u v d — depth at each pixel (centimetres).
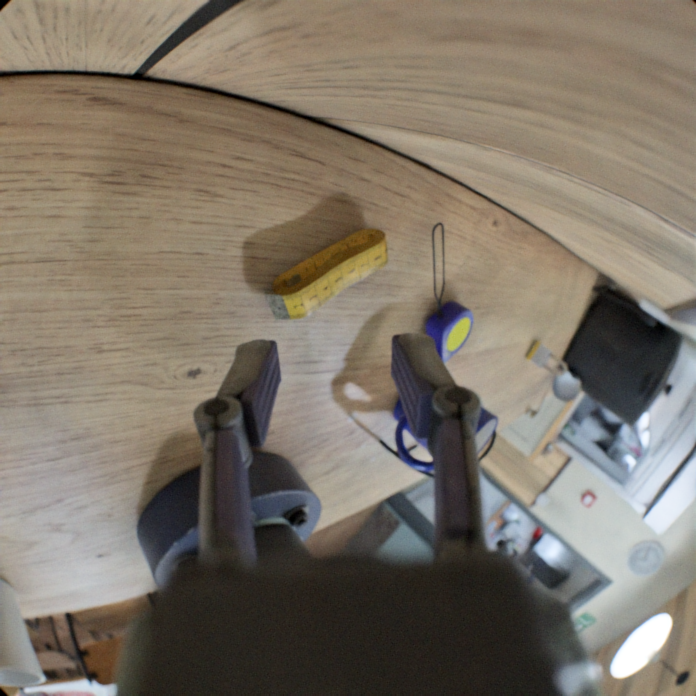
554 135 6.0
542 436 189.3
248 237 18.7
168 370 19.7
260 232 19.0
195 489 23.7
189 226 16.2
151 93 11.2
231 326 21.1
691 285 12.7
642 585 163.3
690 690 48.1
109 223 13.4
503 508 389.3
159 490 24.0
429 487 406.6
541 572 361.6
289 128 16.4
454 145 12.5
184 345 19.6
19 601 17.8
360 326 28.8
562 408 179.9
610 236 15.8
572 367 93.1
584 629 192.2
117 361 17.1
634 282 39.1
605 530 192.8
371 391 35.3
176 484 24.0
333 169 19.5
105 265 14.3
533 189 14.5
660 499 155.5
